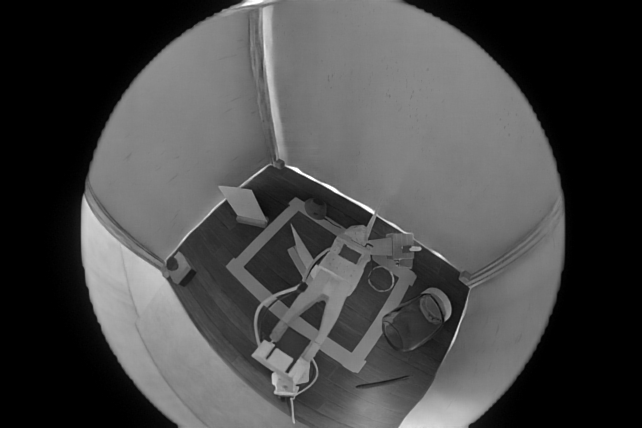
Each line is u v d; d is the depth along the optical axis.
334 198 0.573
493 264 0.318
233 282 0.423
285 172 0.636
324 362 0.333
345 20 0.156
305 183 0.606
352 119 0.357
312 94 0.359
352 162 0.457
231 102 0.367
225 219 0.525
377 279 0.439
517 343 0.112
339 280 0.216
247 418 0.688
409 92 0.234
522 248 0.211
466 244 0.376
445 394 0.204
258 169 0.633
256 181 0.612
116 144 0.137
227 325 0.363
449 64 0.135
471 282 0.395
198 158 0.396
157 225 0.363
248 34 0.223
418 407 0.235
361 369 0.323
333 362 0.333
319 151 0.498
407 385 0.289
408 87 0.227
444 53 0.122
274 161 0.630
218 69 0.258
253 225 0.514
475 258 0.375
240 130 0.460
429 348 0.337
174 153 0.317
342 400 0.279
